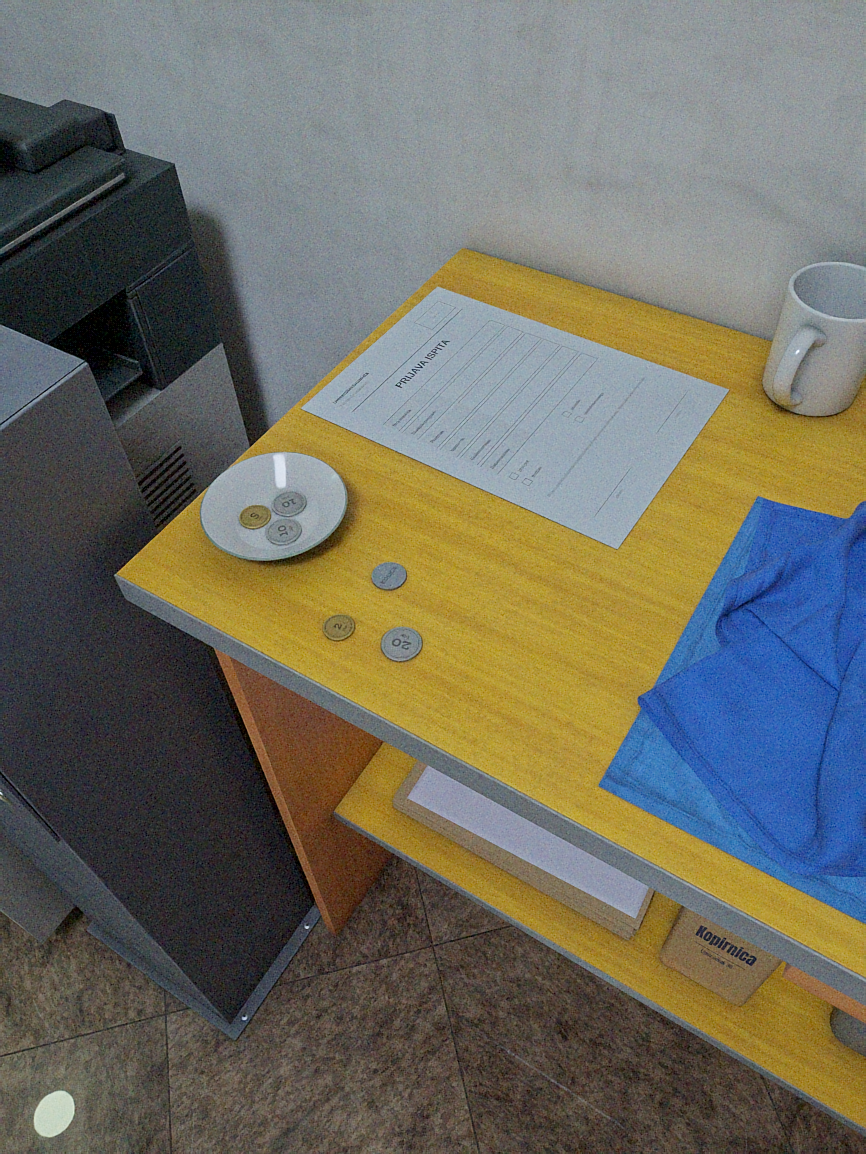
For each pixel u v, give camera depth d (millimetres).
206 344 1087
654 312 827
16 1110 1227
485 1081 1230
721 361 779
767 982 982
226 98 944
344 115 879
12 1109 1228
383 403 757
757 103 671
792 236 725
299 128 920
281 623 616
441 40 771
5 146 861
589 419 736
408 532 665
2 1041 1282
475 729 559
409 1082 1233
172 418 1087
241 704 830
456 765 551
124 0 927
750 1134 1181
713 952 904
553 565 641
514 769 541
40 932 1277
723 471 694
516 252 881
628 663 586
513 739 554
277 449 727
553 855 1049
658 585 626
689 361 780
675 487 685
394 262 977
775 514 662
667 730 545
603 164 770
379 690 579
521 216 850
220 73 926
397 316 836
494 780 537
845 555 583
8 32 1054
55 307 878
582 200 804
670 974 990
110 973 1336
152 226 942
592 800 527
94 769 759
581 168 783
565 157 784
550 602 620
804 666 574
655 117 719
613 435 723
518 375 775
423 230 925
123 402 1043
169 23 917
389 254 973
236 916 1145
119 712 757
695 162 726
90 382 587
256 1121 1209
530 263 881
